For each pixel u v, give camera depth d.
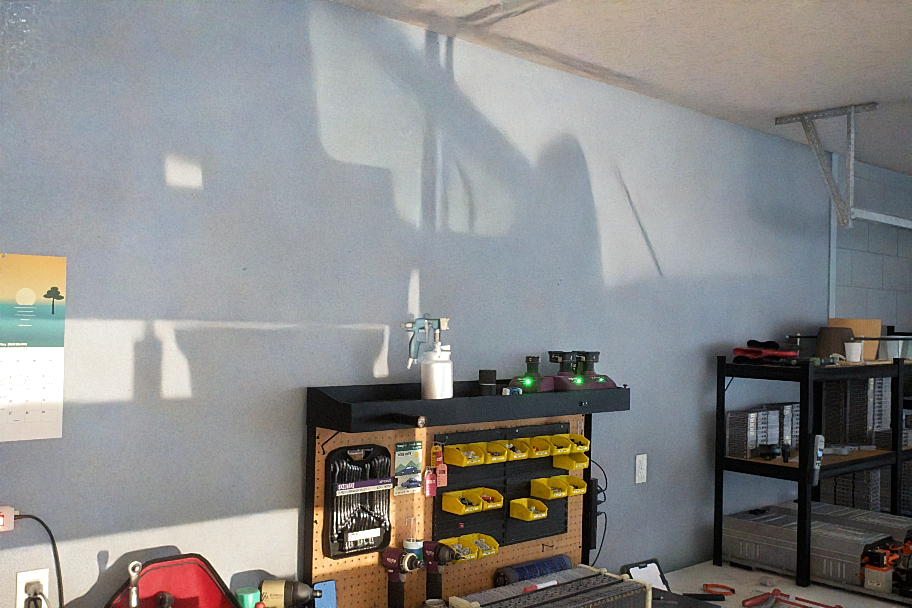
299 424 2.623
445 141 2.993
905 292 5.507
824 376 3.774
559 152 3.373
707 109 3.937
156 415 2.334
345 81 2.722
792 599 3.396
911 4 2.601
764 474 3.812
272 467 2.564
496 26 2.886
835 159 4.842
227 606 2.277
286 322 2.591
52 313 2.153
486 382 2.838
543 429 3.232
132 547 2.294
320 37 2.661
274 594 2.380
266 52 2.541
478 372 3.102
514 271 3.216
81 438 2.207
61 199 2.171
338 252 2.710
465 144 3.053
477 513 3.027
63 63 2.172
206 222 2.423
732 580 3.736
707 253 4.044
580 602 2.629
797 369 3.717
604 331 3.559
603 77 3.460
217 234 2.445
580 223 3.457
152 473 2.328
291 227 2.600
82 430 2.208
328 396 2.524
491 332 3.142
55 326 2.158
